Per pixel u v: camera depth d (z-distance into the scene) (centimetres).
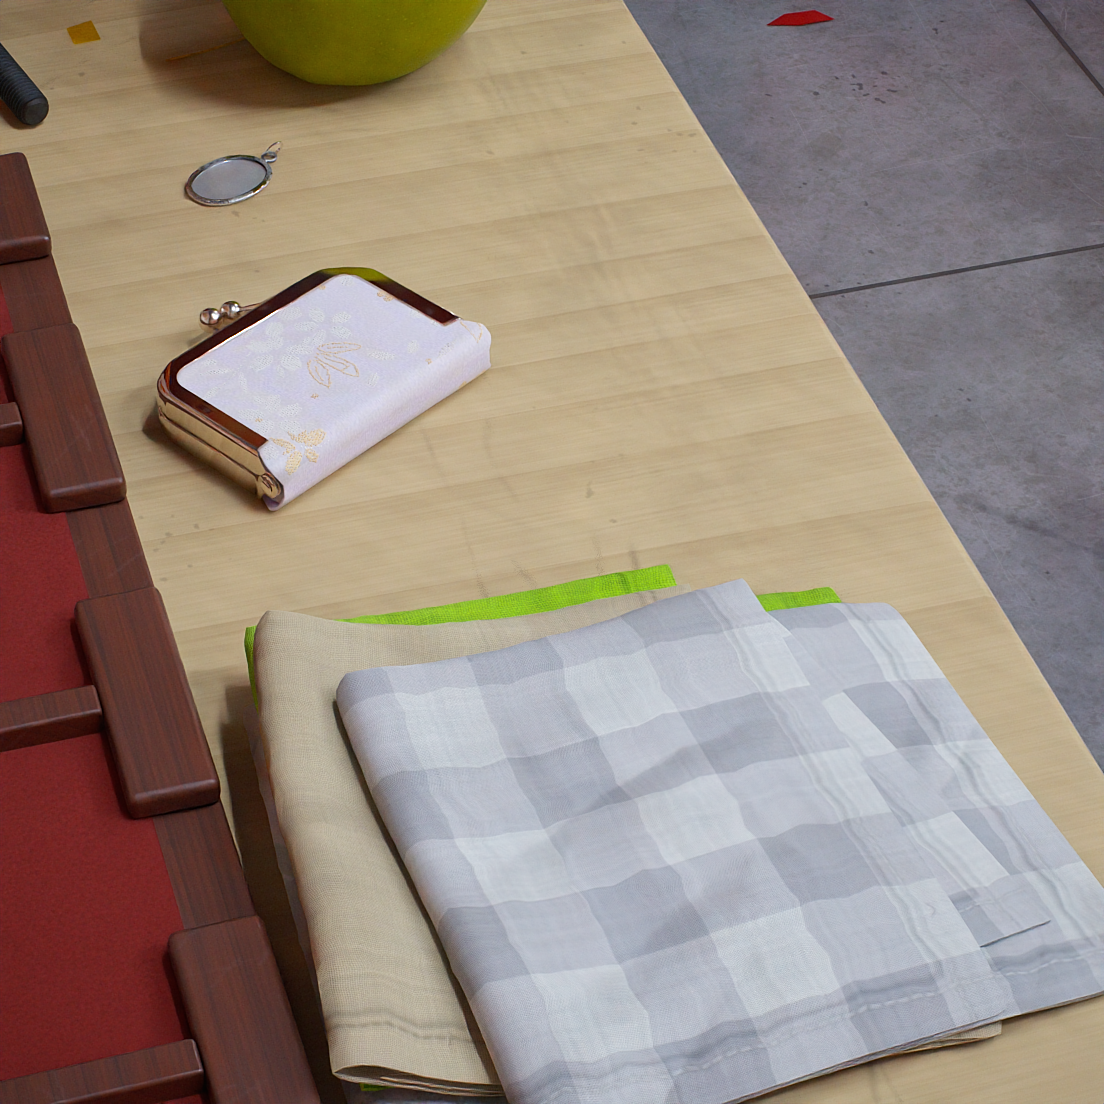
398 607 67.3
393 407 71.0
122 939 58.6
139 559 67.2
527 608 65.6
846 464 71.4
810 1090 57.2
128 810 61.0
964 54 246.7
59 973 57.9
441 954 57.5
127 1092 55.1
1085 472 206.1
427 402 72.0
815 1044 56.6
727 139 236.4
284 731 60.7
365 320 73.0
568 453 71.5
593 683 62.9
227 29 85.7
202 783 61.0
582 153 81.1
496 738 61.6
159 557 68.4
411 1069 55.1
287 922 60.2
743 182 231.9
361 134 81.6
